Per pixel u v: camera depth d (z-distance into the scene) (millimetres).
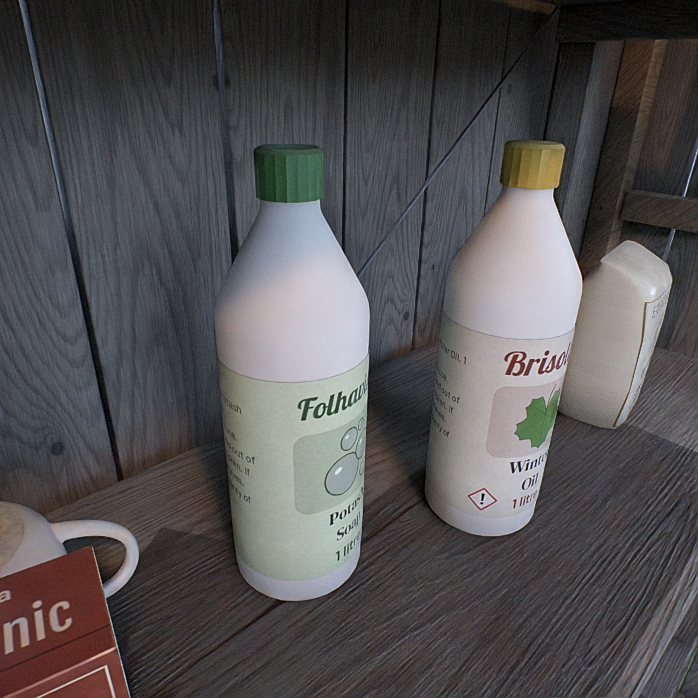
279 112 441
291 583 312
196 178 414
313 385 257
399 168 563
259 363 252
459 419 341
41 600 169
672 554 362
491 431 332
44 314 368
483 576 342
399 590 331
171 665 285
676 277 885
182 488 409
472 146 636
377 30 485
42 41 319
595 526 384
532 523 385
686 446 473
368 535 373
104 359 410
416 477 427
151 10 354
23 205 338
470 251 314
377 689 276
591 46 615
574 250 926
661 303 462
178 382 463
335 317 251
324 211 509
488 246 304
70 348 388
